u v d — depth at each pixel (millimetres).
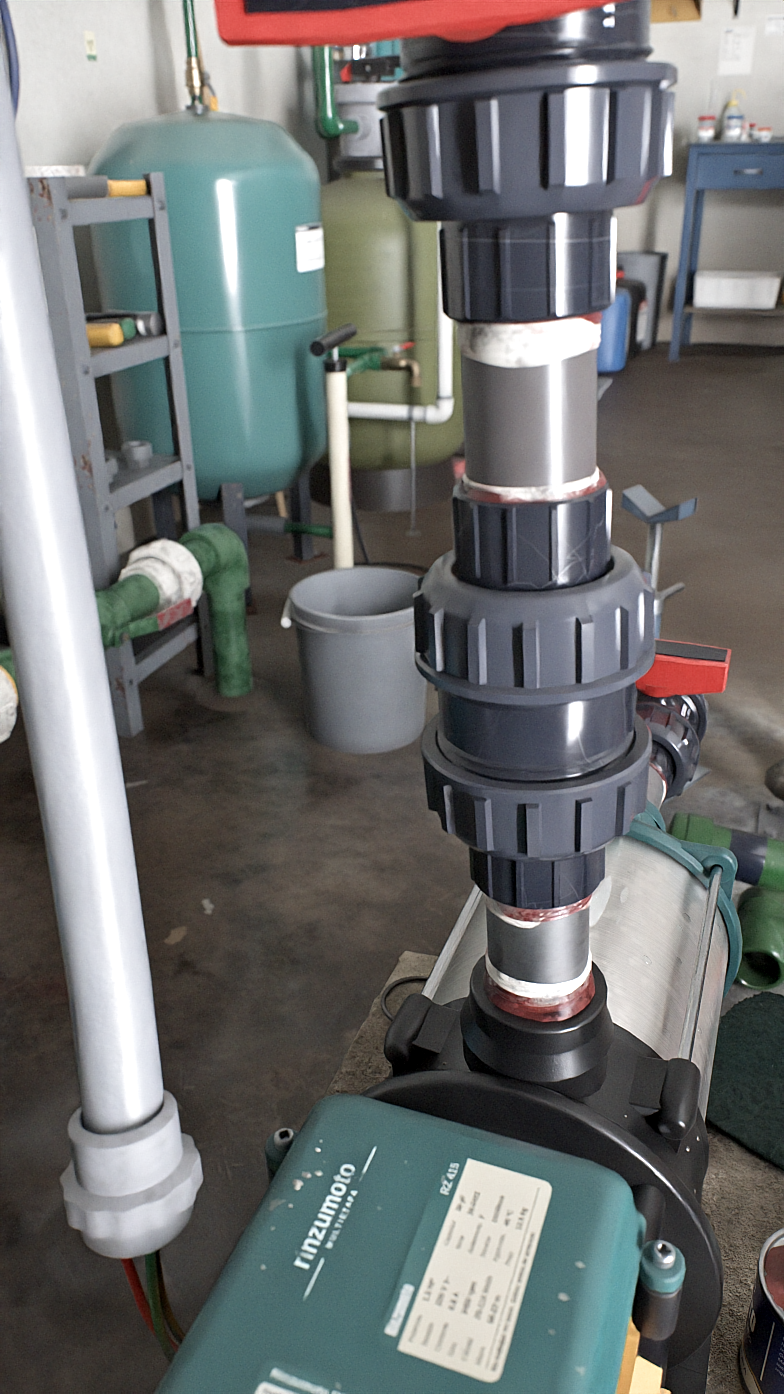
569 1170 331
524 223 292
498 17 226
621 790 365
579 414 323
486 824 365
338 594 1779
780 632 2098
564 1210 318
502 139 272
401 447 2749
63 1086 1096
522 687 339
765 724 1762
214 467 2088
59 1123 1054
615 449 3417
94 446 1549
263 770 1656
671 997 517
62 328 1467
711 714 1797
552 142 269
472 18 228
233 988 1221
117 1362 843
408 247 2535
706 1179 600
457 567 359
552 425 320
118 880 318
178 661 2023
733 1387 500
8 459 272
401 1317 289
